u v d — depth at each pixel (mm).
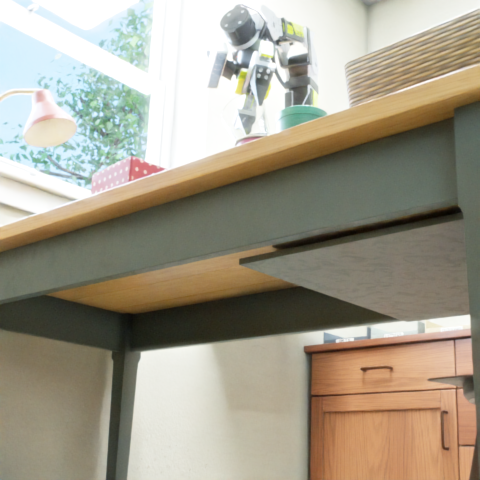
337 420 2821
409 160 1007
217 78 1456
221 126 2826
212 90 2821
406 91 975
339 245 1109
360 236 1083
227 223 1210
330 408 2845
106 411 2237
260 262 1211
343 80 3521
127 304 2114
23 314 1983
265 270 1255
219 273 1760
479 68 911
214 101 2819
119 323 2214
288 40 1687
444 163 971
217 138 2799
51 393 2109
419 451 2574
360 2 3757
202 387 2543
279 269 1246
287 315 1842
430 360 2618
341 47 3554
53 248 1528
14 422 2011
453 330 2572
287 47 1755
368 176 1046
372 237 1069
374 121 1001
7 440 1988
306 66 1726
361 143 1066
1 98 1973
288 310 1844
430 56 1021
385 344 2740
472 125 935
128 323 2213
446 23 1012
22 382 2048
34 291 1538
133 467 2278
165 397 2415
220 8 2932
